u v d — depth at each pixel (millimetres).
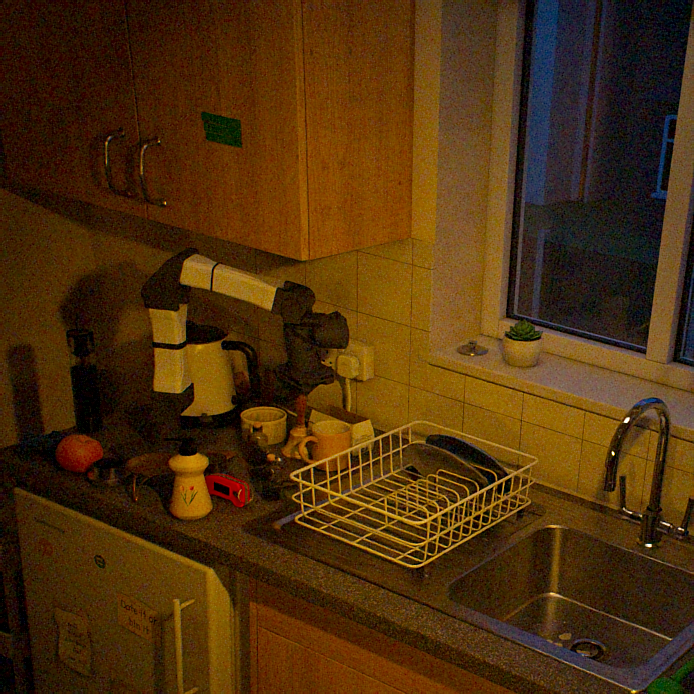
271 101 2123
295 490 2365
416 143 2373
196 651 2290
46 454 2438
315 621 2121
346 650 2101
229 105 2180
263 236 2249
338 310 2633
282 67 2082
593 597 2309
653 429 2284
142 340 3051
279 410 2604
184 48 2191
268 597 2171
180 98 2240
